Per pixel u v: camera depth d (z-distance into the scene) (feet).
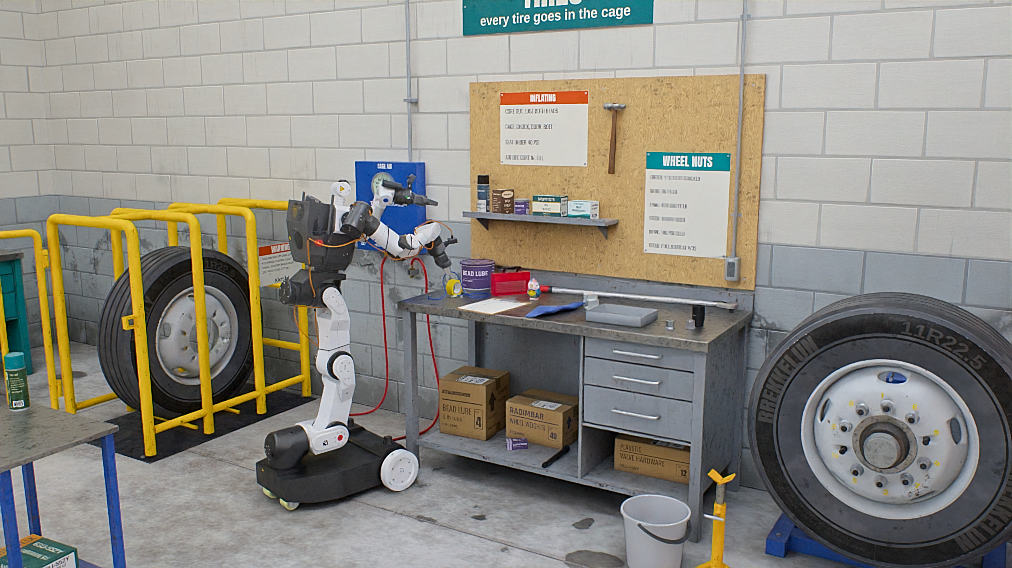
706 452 12.112
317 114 17.121
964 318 9.573
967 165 11.311
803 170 12.422
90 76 20.753
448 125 15.527
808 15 12.049
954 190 11.439
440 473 14.249
